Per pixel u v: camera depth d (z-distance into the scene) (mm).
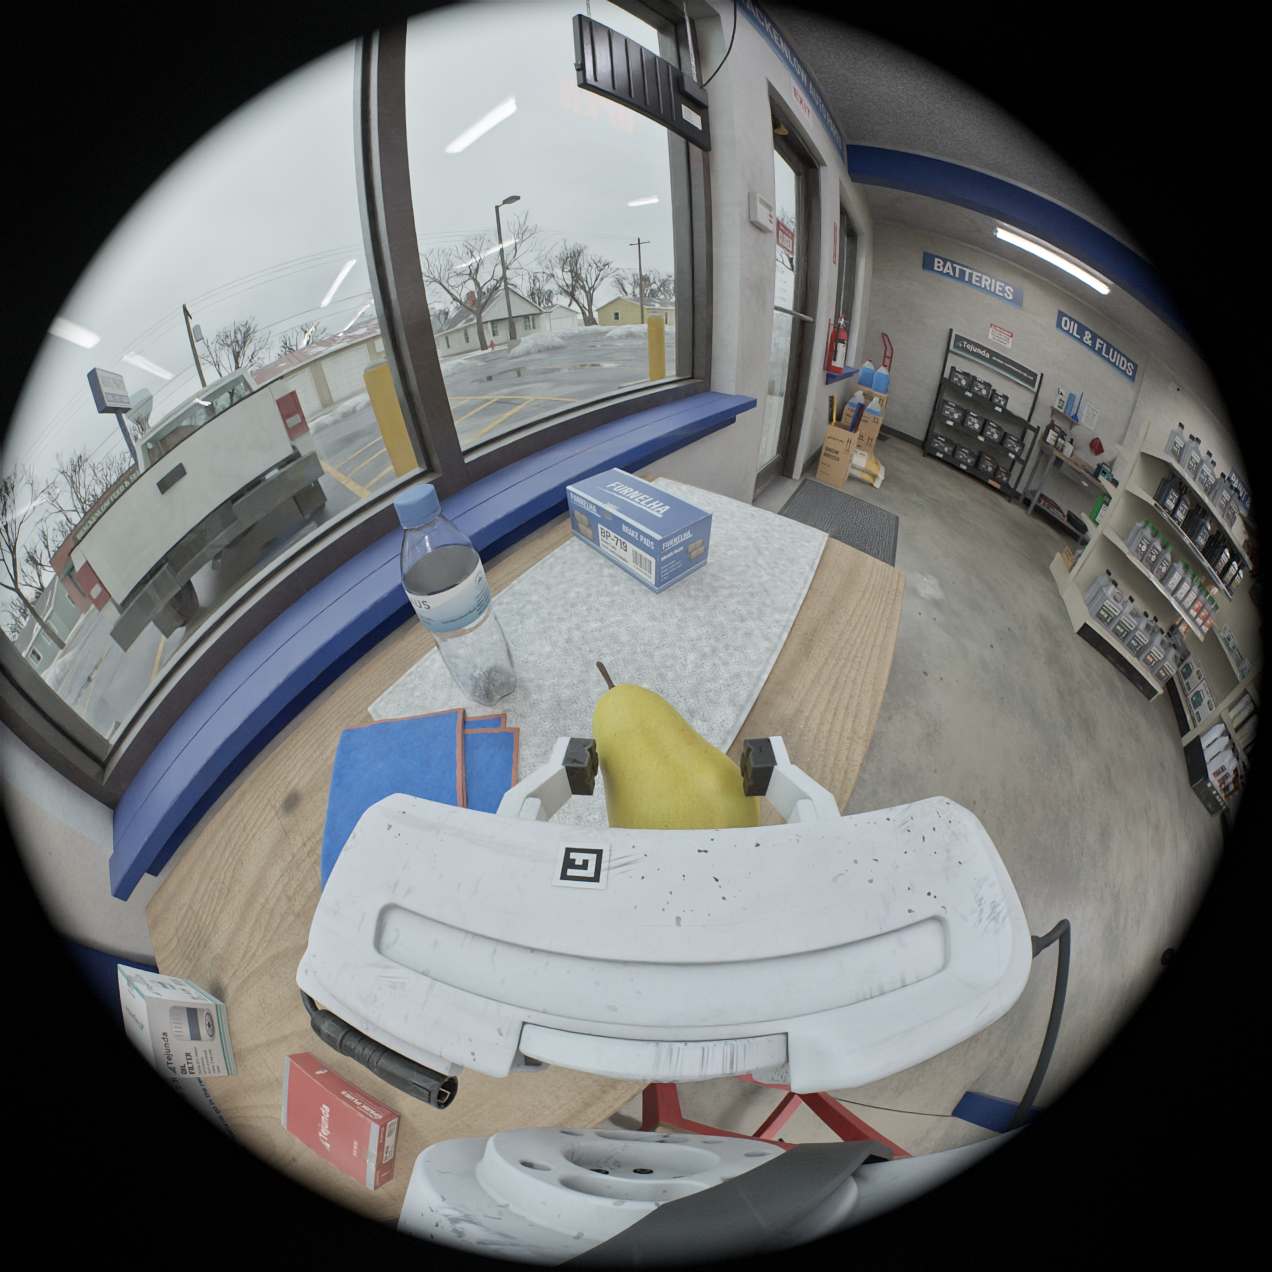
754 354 939
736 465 1211
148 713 197
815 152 486
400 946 54
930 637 1200
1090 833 405
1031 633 1138
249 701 271
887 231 1517
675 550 390
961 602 1327
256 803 237
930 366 2367
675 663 353
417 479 513
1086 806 487
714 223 569
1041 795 626
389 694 339
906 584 1429
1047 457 1811
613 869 77
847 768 265
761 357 986
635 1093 101
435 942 57
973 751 836
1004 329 1383
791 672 340
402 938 56
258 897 166
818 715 304
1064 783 605
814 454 2306
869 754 918
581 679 346
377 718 319
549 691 338
